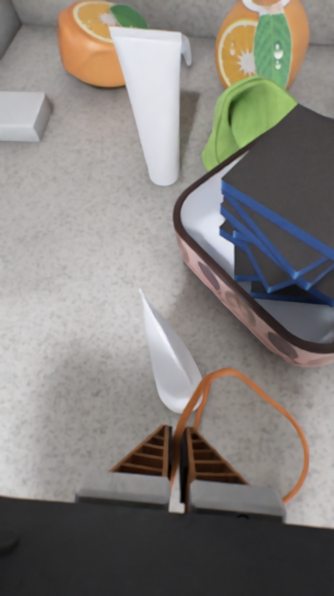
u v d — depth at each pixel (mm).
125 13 437
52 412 346
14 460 332
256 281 354
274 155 300
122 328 374
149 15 536
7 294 402
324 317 348
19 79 545
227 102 385
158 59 319
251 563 89
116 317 379
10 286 405
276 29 384
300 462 311
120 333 372
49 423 342
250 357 350
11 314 391
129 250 410
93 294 392
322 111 467
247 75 438
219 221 402
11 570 82
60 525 96
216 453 151
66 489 319
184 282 388
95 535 94
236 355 352
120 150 472
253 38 402
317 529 103
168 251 405
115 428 335
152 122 367
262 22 383
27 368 366
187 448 158
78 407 346
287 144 303
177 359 192
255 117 423
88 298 391
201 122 478
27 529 94
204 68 519
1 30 566
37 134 480
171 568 86
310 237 271
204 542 94
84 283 398
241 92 411
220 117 386
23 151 486
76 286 398
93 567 84
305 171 290
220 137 393
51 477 324
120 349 365
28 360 369
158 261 401
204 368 350
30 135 481
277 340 298
